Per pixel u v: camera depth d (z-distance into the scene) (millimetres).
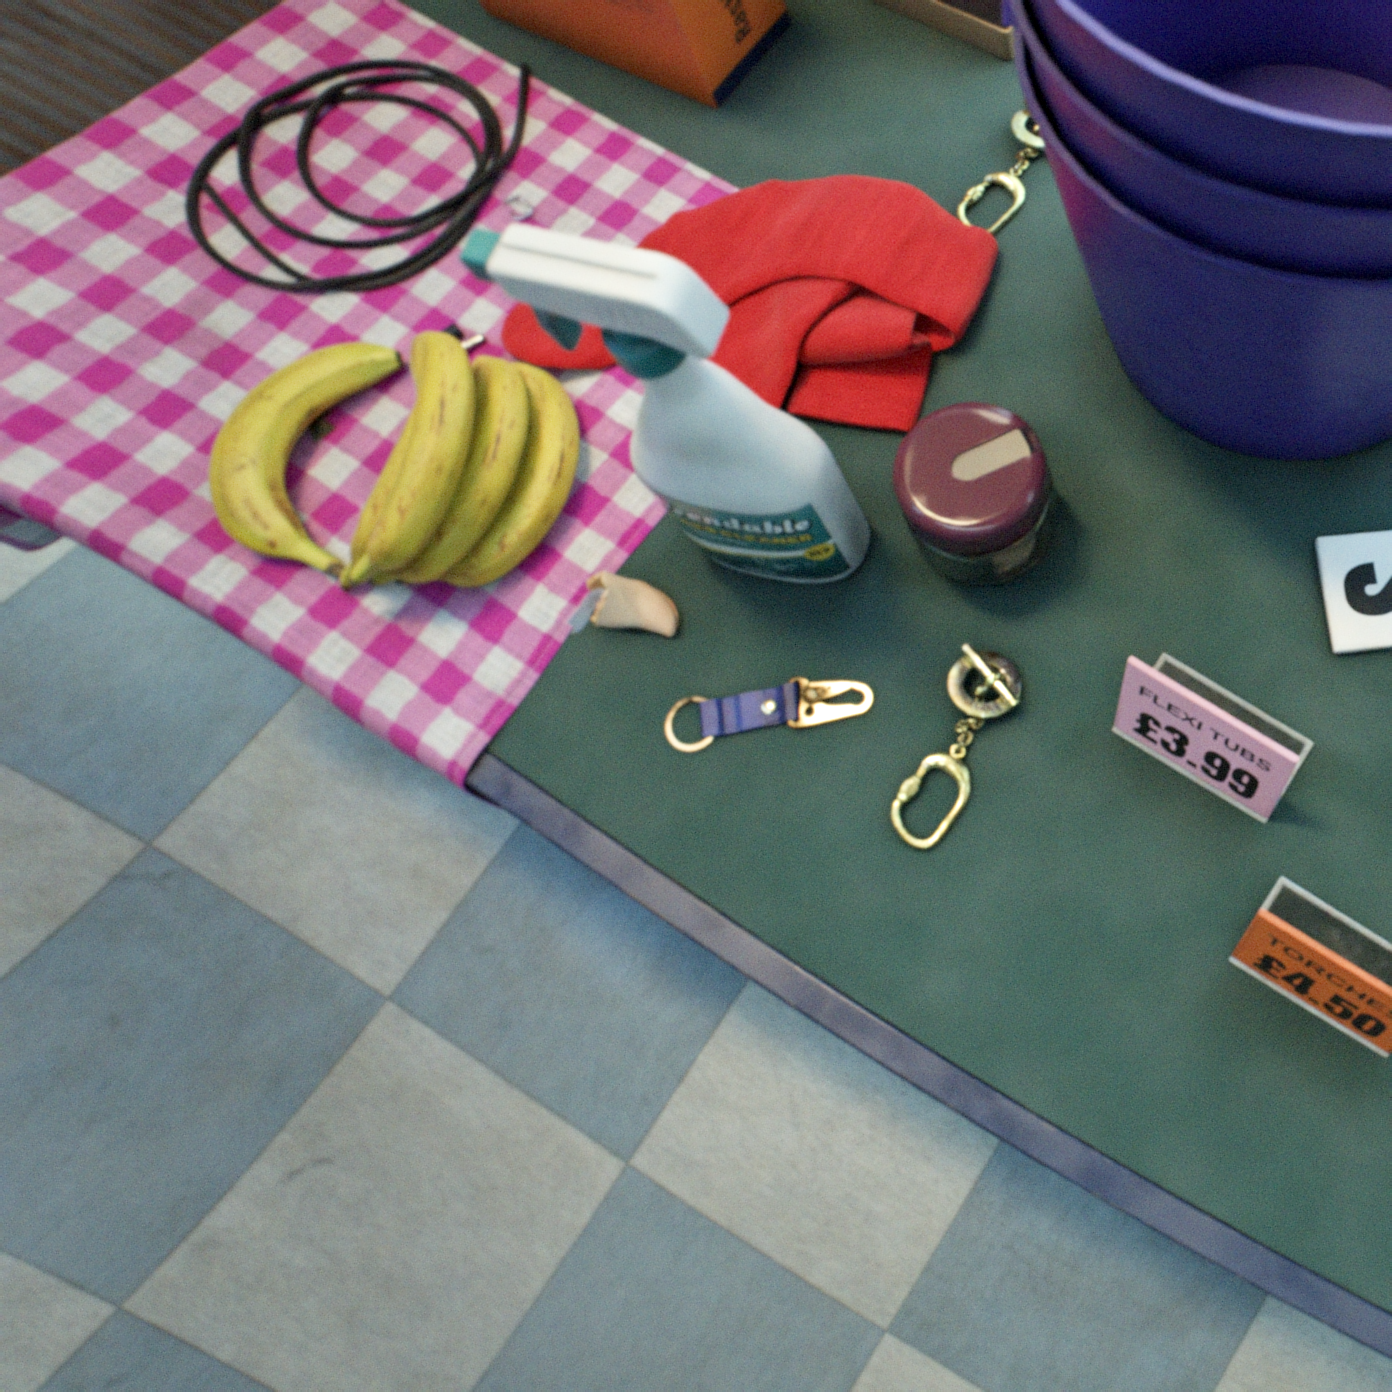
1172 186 479
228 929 1068
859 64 797
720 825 625
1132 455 733
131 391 642
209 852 1086
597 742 627
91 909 1055
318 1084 1039
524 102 741
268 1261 990
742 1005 1132
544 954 1112
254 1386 962
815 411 701
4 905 1046
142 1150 1002
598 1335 1015
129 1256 978
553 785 616
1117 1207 598
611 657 643
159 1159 1002
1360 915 668
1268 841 673
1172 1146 613
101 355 646
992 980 625
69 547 1155
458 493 599
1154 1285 1113
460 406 586
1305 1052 639
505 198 716
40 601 1135
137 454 631
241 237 683
